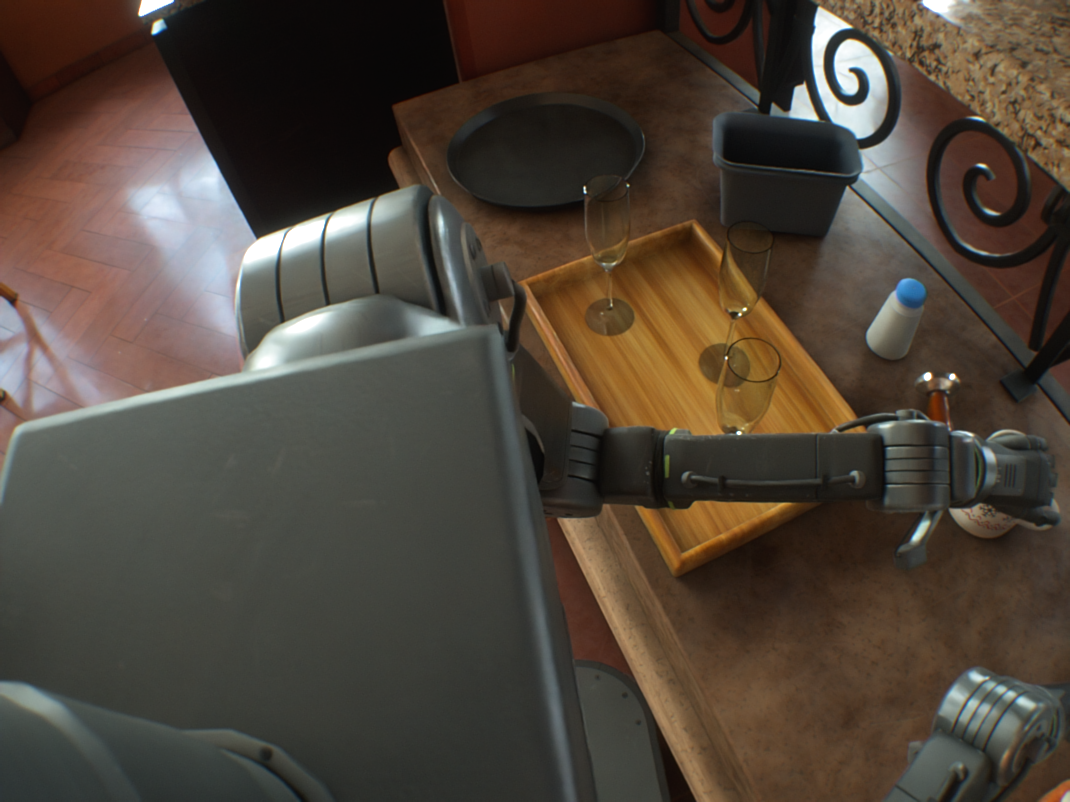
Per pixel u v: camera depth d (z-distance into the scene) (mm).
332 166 1543
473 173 1087
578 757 138
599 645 1238
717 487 502
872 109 2106
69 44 2956
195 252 2015
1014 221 730
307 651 132
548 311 896
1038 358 733
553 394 439
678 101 1165
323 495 152
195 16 1115
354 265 234
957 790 329
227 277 1923
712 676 627
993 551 654
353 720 123
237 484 156
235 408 169
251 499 153
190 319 1842
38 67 2952
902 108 2105
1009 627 604
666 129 1117
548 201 1027
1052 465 505
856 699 593
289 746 121
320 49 1295
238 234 2034
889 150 1969
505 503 147
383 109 1478
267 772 111
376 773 117
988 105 353
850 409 734
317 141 1472
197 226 2093
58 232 2232
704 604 669
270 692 127
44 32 2818
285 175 1506
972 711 357
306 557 144
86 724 68
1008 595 623
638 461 523
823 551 684
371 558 142
